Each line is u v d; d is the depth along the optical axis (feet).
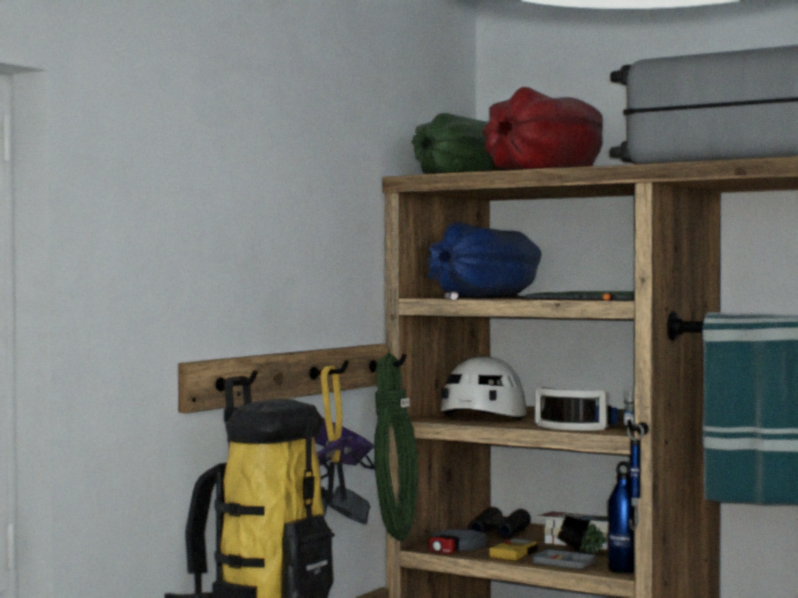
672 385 9.653
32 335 7.498
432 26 11.107
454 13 11.434
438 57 11.199
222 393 8.611
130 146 7.971
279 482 8.090
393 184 10.352
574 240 11.315
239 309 8.893
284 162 9.319
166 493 8.276
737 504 10.602
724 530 10.664
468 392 10.223
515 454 11.658
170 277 8.291
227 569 8.113
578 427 9.746
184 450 8.420
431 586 10.875
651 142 9.315
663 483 9.505
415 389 10.625
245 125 8.933
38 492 7.498
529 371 11.569
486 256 10.405
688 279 9.939
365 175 10.229
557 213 11.395
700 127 9.123
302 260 9.516
